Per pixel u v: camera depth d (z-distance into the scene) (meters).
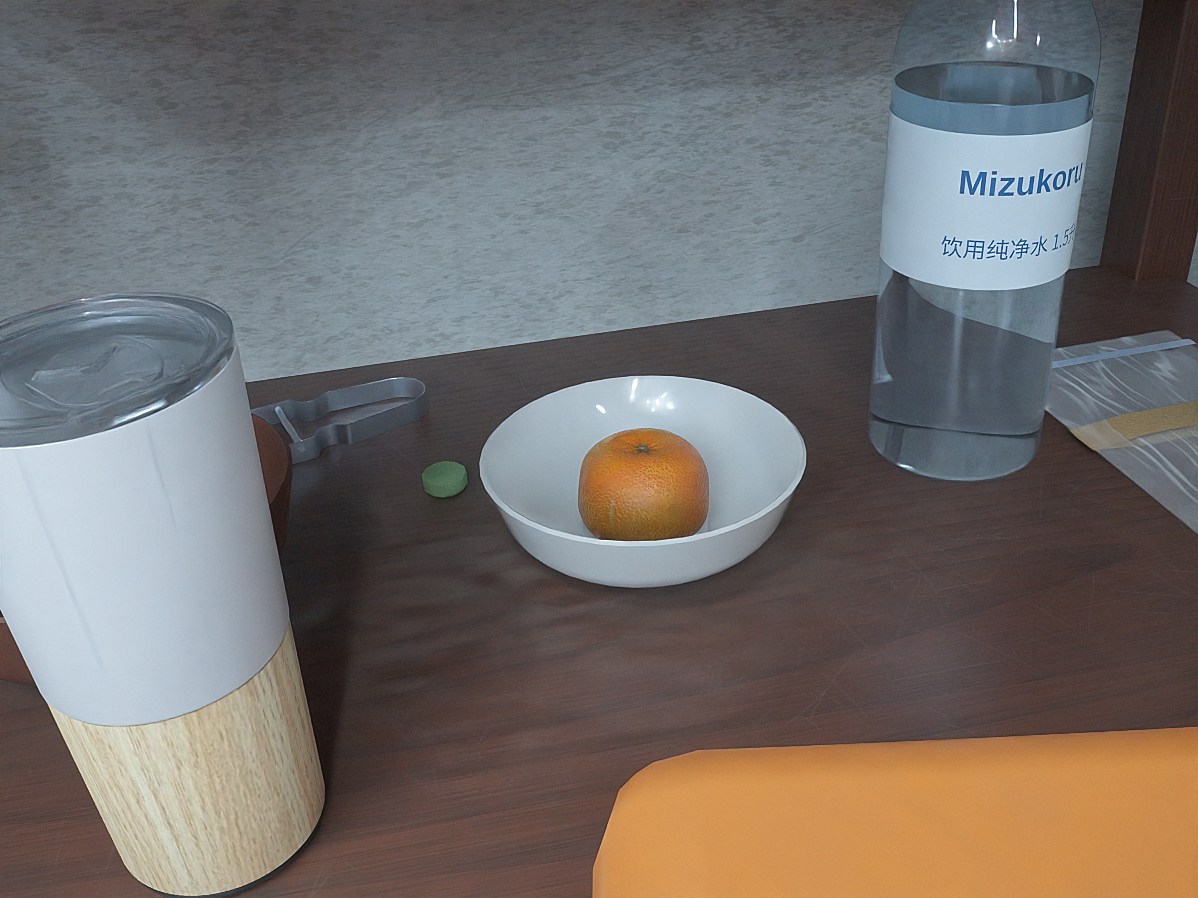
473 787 0.416
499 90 0.715
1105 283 0.778
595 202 0.766
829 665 0.462
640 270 0.797
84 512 0.288
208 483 0.308
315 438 0.624
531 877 0.380
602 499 0.507
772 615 0.492
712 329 0.747
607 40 0.714
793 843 0.107
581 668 0.470
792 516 0.556
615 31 0.712
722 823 0.109
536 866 0.384
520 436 0.557
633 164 0.758
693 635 0.484
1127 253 0.783
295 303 0.758
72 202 0.695
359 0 0.672
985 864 0.103
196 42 0.664
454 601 0.513
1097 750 0.116
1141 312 0.735
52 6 0.638
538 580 0.523
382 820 0.405
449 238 0.757
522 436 0.558
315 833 0.401
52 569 0.297
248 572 0.333
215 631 0.327
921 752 0.118
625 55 0.721
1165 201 0.752
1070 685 0.444
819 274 0.828
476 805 0.409
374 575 0.533
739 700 0.448
